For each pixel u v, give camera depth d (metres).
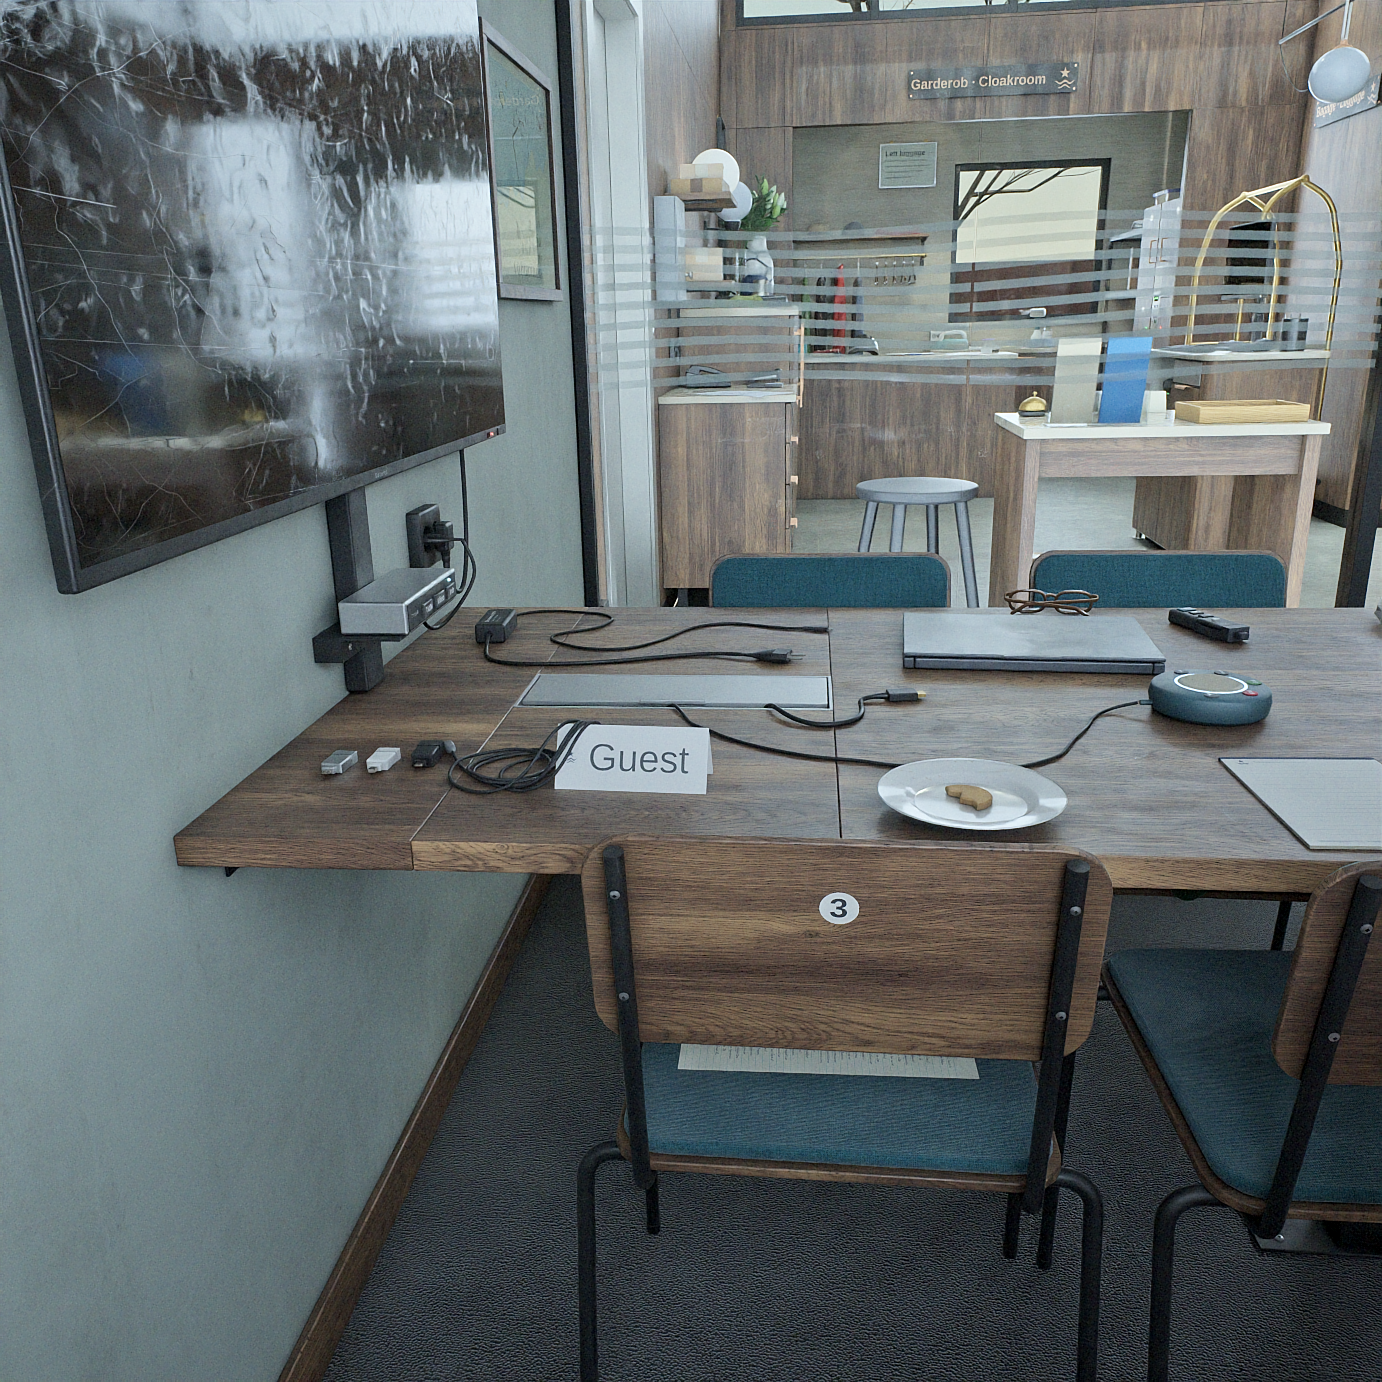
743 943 0.938
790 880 0.904
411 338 1.524
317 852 1.069
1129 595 1.930
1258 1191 1.025
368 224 1.375
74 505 0.830
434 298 1.616
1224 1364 1.400
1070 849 0.867
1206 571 1.912
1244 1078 1.164
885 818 1.083
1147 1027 1.249
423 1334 1.461
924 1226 1.614
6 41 0.762
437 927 1.854
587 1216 1.138
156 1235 1.062
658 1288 1.521
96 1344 0.976
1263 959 1.374
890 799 1.084
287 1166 1.327
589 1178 1.133
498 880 2.220
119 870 0.997
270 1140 1.284
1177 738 1.269
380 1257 1.582
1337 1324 1.453
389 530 1.627
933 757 1.229
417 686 1.509
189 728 1.106
